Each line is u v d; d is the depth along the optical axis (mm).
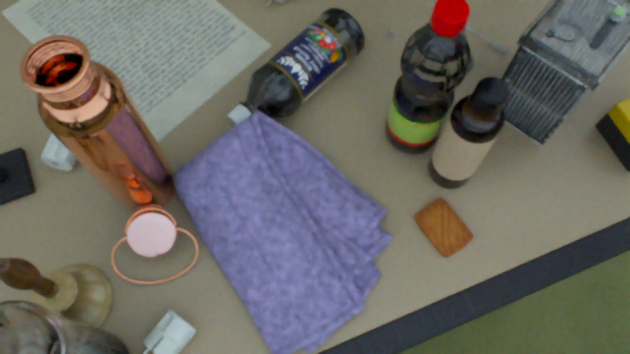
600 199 657
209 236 628
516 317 1466
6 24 763
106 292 615
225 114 706
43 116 468
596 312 1468
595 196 659
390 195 663
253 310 599
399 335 605
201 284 626
